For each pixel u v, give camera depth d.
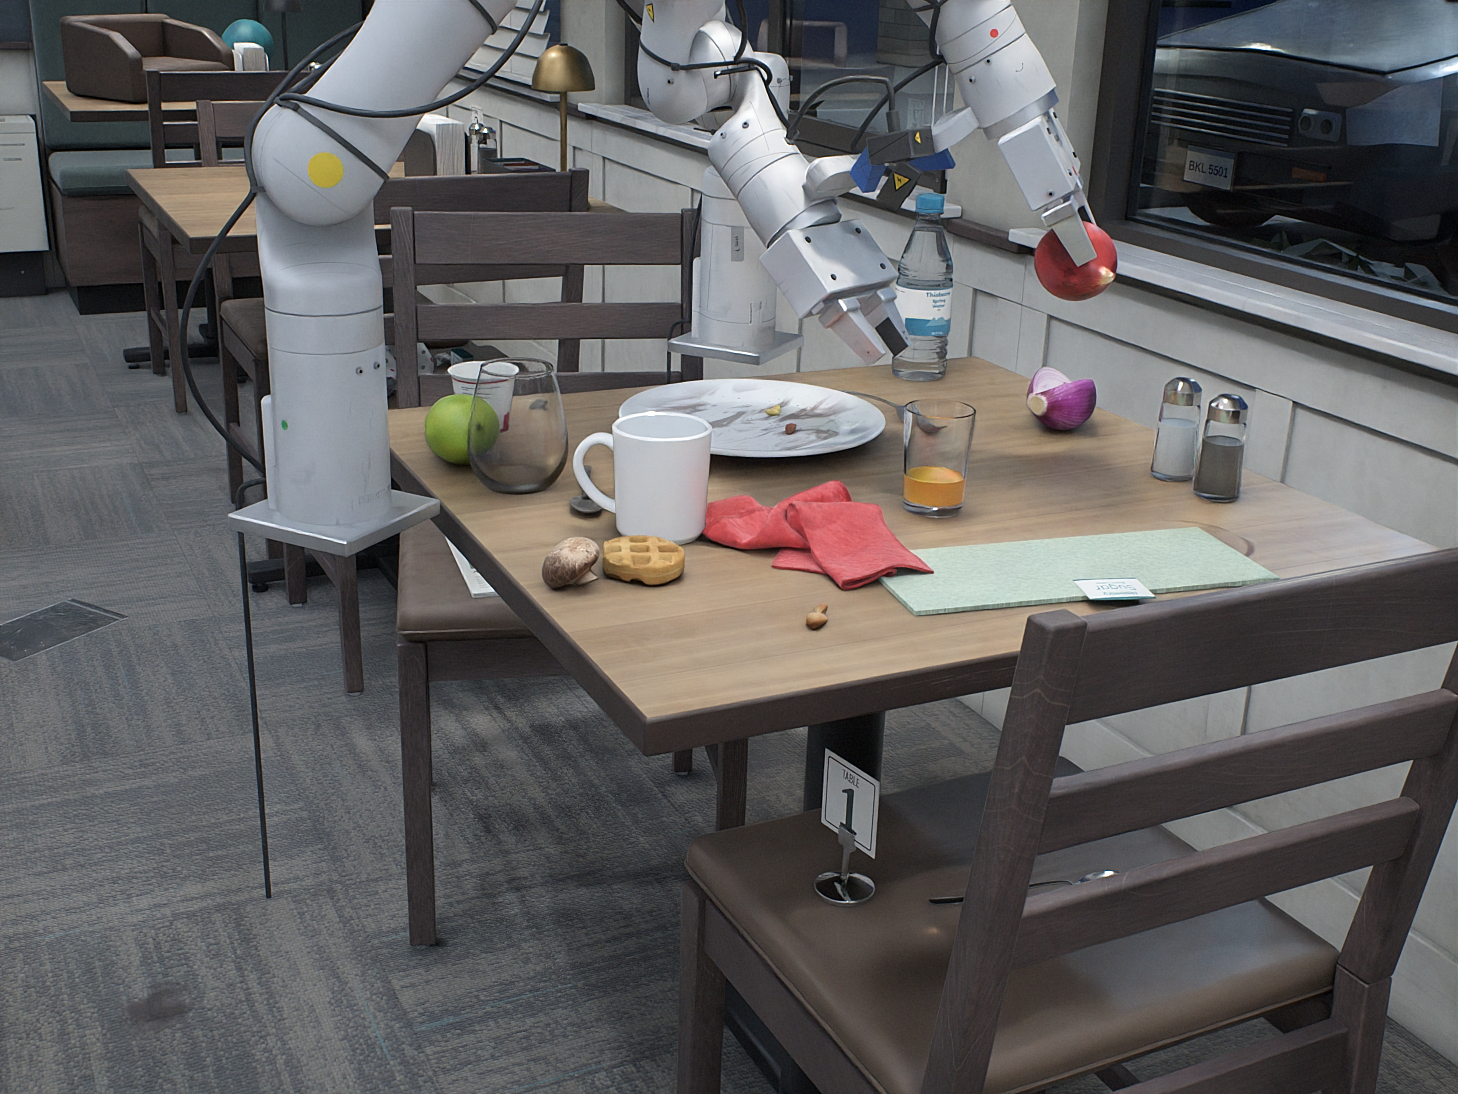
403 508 1.389
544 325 2.285
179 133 4.062
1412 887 1.260
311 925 2.153
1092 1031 1.239
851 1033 1.240
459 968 2.076
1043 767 1.001
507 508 1.439
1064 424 1.699
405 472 1.542
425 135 3.017
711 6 1.412
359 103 1.228
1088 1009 1.258
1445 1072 1.947
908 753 2.657
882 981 1.283
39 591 3.166
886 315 1.471
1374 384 1.937
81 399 4.398
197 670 2.861
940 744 2.690
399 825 2.396
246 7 5.521
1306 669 1.078
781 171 1.440
